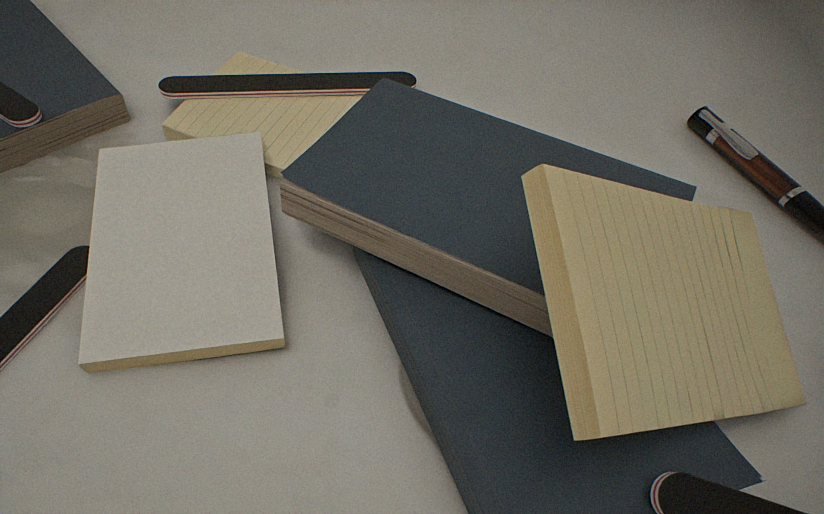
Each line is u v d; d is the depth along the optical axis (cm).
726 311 20.9
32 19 34.9
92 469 21.1
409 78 33.3
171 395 22.9
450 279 22.4
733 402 19.6
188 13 38.8
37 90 30.8
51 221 28.0
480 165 24.2
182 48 36.8
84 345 23.0
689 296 19.5
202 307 23.8
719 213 22.3
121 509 20.3
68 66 32.2
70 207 28.6
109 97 30.8
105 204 26.9
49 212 28.4
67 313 25.1
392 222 22.2
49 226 27.8
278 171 29.7
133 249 25.4
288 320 25.0
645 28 35.3
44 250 27.1
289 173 23.5
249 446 21.7
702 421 18.3
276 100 32.3
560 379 21.2
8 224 27.9
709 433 19.9
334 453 21.6
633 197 19.1
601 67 35.4
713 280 20.9
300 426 22.2
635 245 18.3
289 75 33.0
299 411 22.6
